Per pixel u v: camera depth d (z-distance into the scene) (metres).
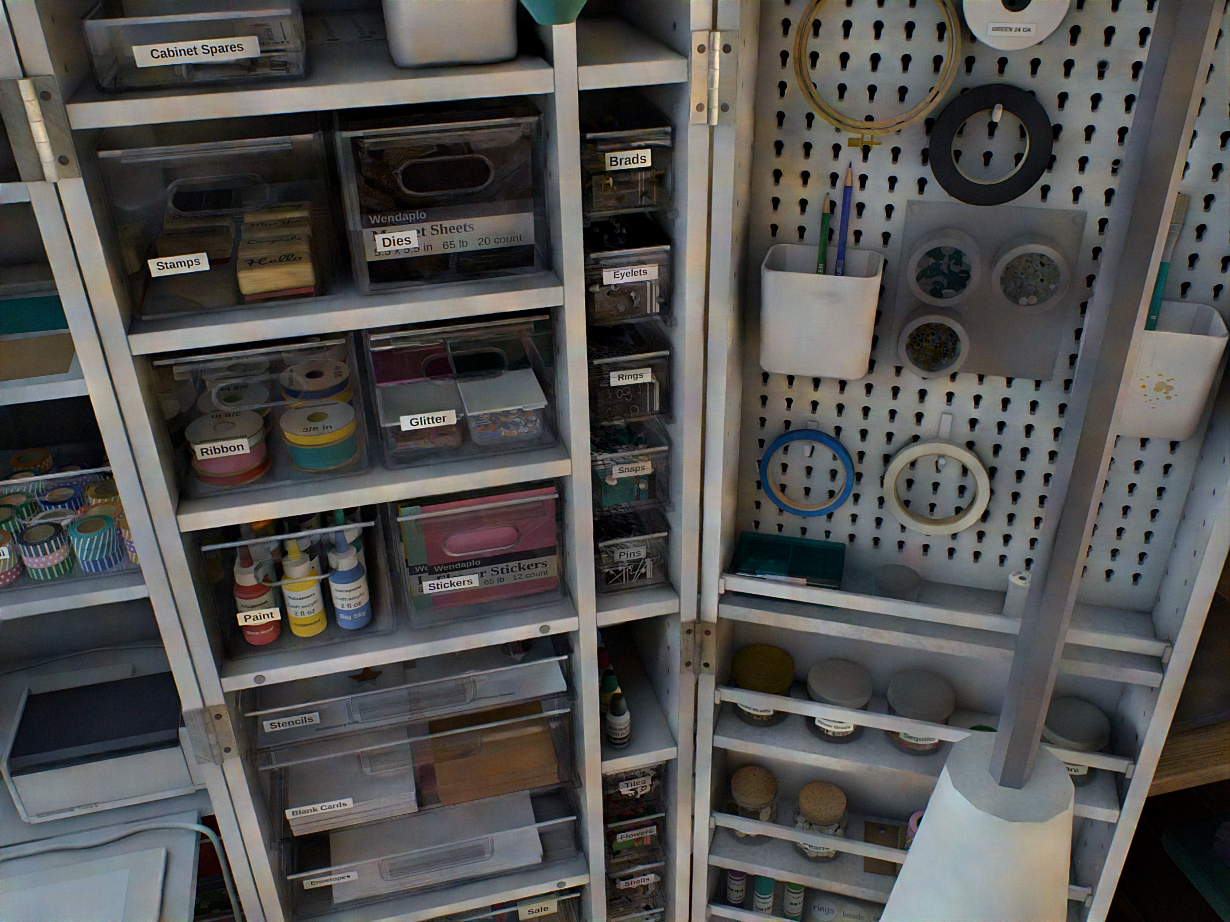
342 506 0.968
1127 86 0.860
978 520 1.090
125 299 0.863
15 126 0.753
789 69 0.924
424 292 0.908
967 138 0.913
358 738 1.268
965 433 1.047
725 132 0.872
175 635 0.991
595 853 1.282
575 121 0.848
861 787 1.342
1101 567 1.078
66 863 1.278
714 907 1.363
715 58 0.841
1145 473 1.017
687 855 1.321
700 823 1.287
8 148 1.051
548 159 0.900
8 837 1.313
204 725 1.042
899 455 1.058
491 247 0.923
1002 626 1.038
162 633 0.987
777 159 0.965
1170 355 0.885
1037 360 0.989
